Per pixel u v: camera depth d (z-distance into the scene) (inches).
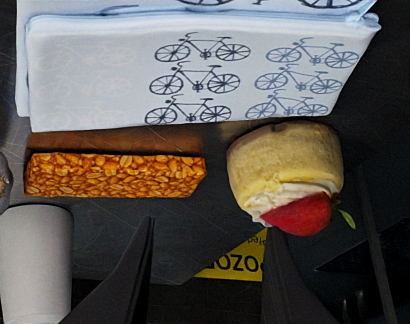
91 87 18.80
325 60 18.82
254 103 20.31
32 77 17.97
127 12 17.08
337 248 134.95
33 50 17.05
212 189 25.93
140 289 7.81
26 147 22.07
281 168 22.20
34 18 16.54
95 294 7.56
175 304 36.11
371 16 18.03
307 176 22.33
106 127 20.13
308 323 7.43
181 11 17.27
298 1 17.47
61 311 24.38
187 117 20.29
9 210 25.07
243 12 17.53
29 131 21.36
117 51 17.70
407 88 21.96
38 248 24.64
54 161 22.22
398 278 153.92
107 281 7.76
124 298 7.54
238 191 23.03
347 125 23.36
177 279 32.91
